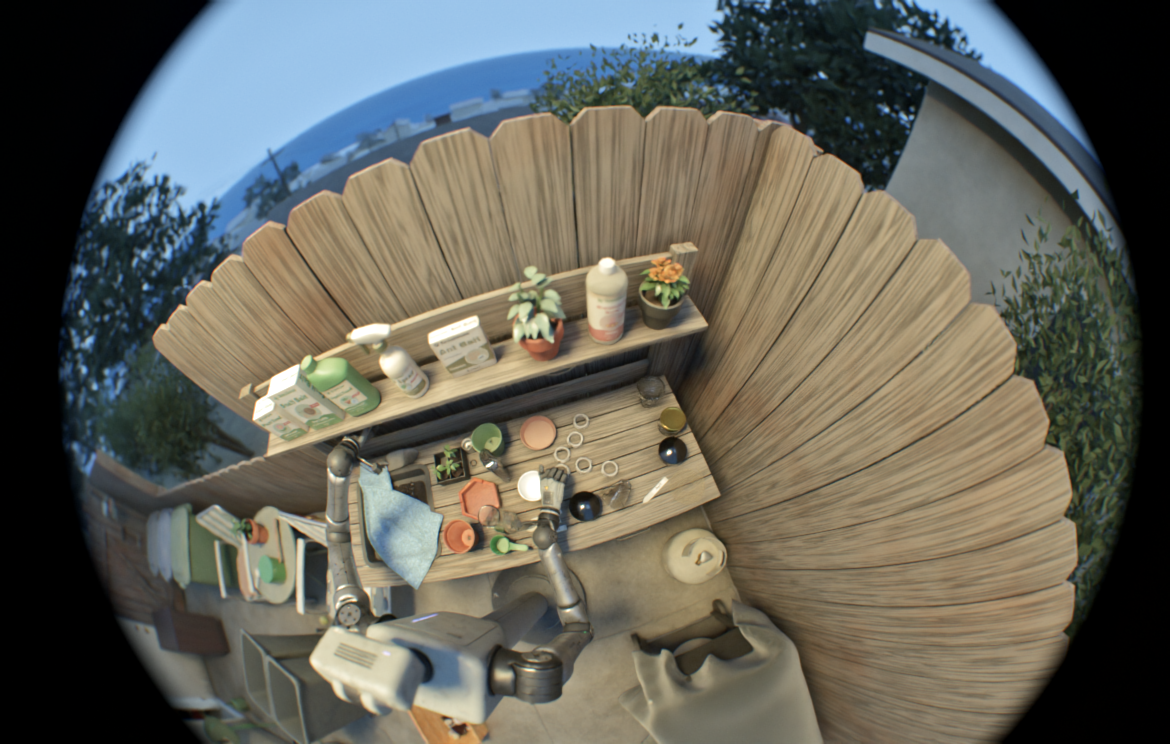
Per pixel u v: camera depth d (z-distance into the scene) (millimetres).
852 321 538
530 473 989
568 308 785
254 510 1235
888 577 467
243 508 1159
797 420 803
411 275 599
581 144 491
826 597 713
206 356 400
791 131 479
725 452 1305
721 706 492
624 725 1037
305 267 445
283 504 1300
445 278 645
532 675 398
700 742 444
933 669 209
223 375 480
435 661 369
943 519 332
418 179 434
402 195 446
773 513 1007
